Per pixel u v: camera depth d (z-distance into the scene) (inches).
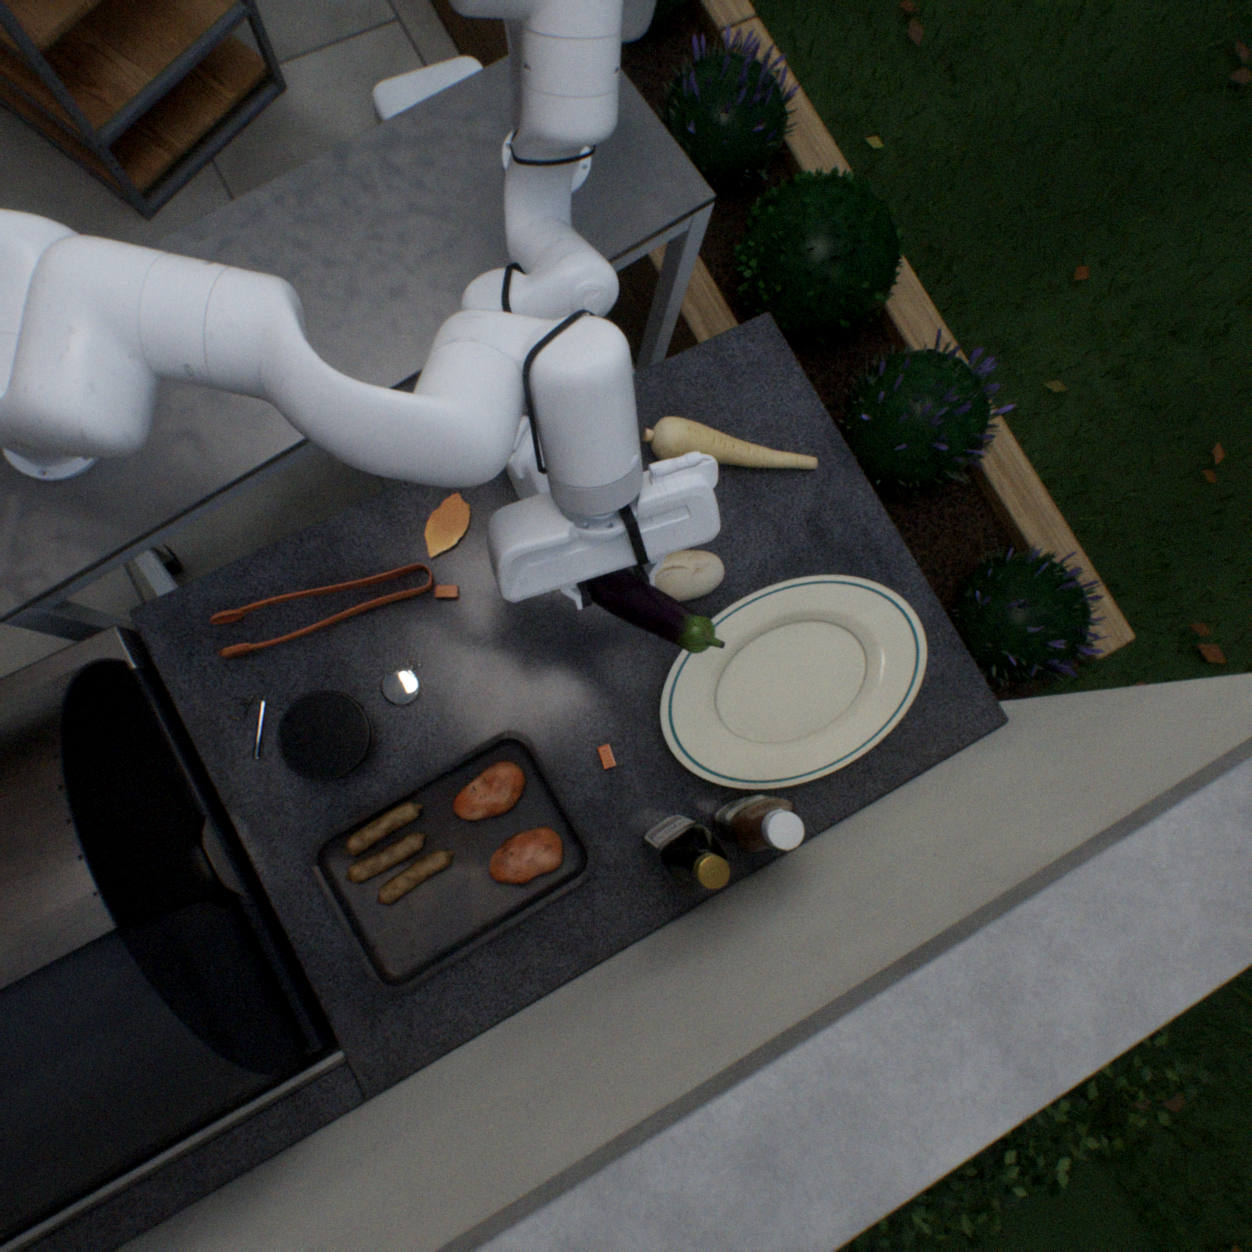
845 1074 21.61
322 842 39.01
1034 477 67.84
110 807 30.78
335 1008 38.63
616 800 41.30
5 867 27.46
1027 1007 22.33
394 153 46.08
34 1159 29.09
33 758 29.37
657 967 35.26
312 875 39.41
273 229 44.73
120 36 72.19
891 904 28.74
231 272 21.93
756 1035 24.55
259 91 83.49
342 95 84.29
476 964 39.51
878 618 43.20
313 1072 39.56
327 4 85.68
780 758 41.63
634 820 41.24
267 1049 33.76
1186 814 23.58
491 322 22.97
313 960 38.85
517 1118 27.73
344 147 45.85
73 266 21.10
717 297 67.59
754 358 45.66
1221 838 23.57
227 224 44.53
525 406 23.94
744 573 43.73
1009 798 32.81
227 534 76.48
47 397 21.06
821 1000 24.55
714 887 31.05
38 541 41.09
